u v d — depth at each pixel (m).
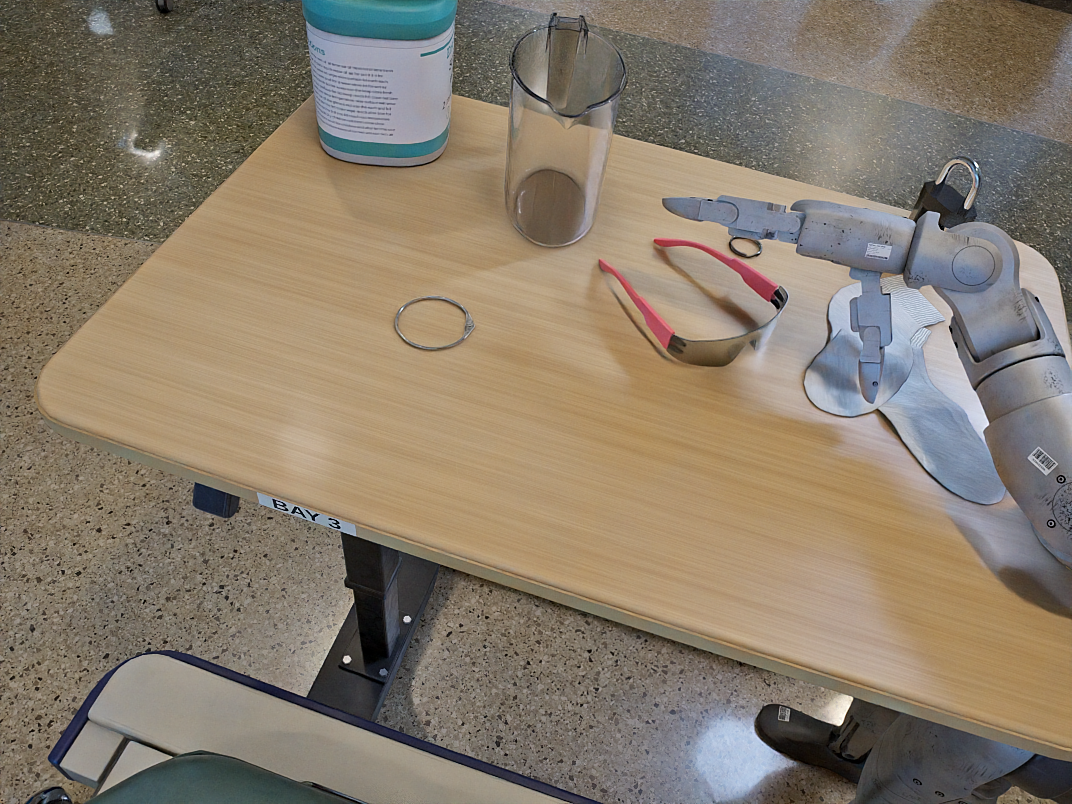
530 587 0.531
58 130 2.285
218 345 0.627
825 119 2.700
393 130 0.764
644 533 0.553
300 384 0.610
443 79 0.752
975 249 0.546
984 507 0.593
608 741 1.333
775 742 1.342
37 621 1.370
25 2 2.759
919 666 0.507
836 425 0.631
